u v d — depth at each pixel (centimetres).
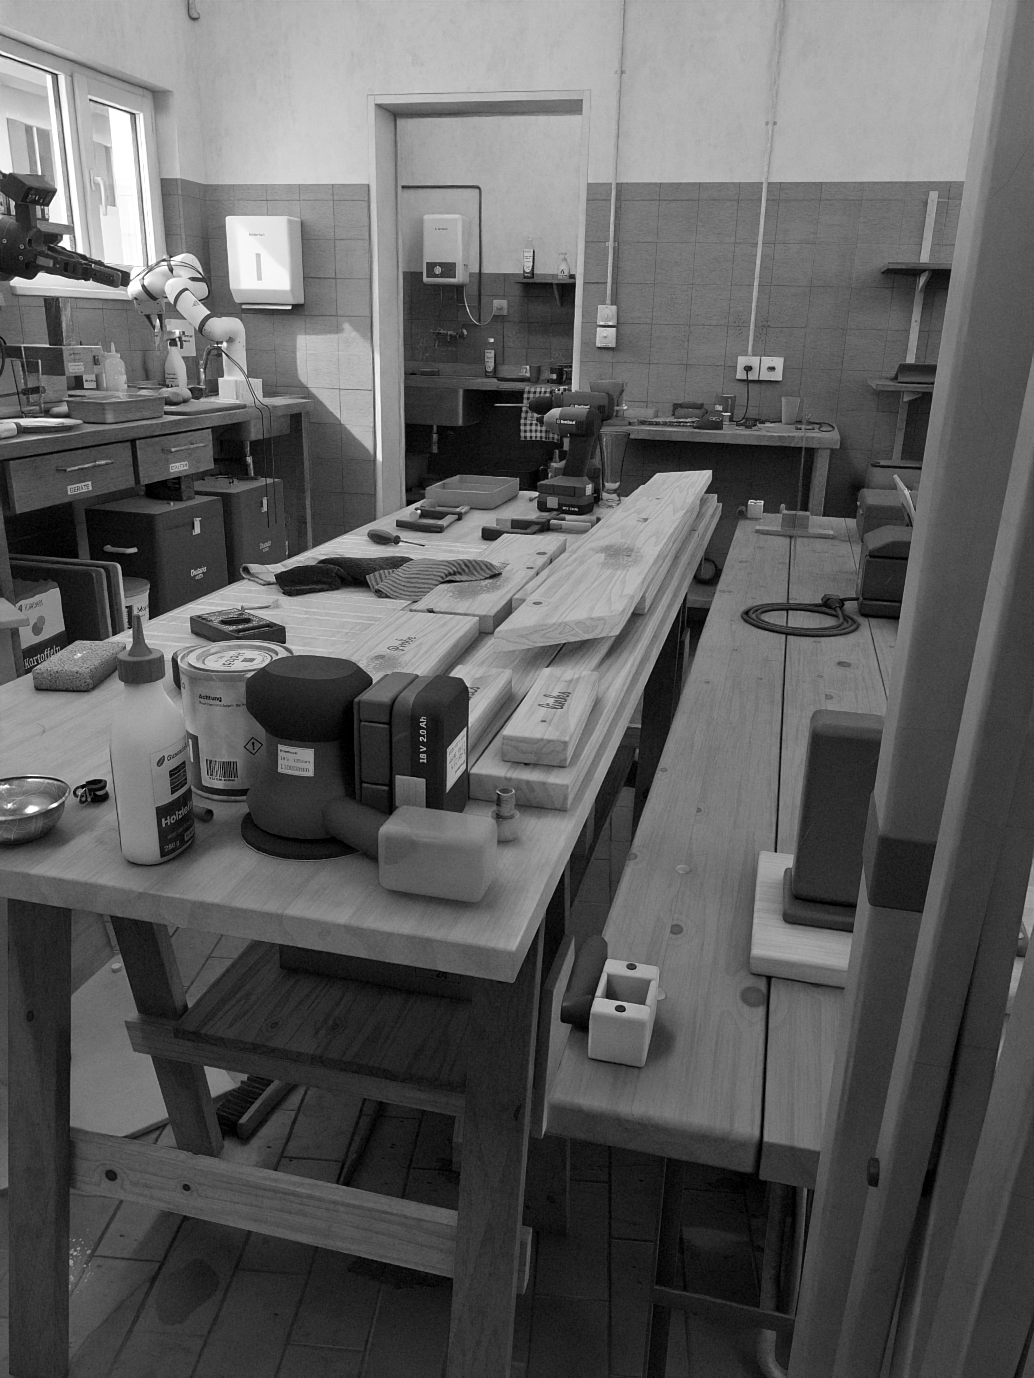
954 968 28.9
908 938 38.1
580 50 399.1
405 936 72.3
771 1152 58.7
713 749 113.0
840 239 397.5
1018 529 23.8
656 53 393.3
